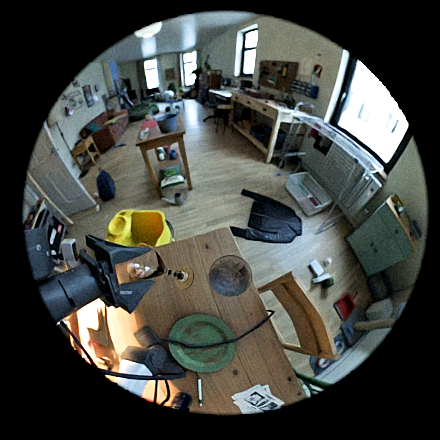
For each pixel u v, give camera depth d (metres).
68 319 0.232
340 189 1.436
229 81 2.910
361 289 0.956
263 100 1.652
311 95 1.263
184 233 1.351
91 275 0.124
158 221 1.066
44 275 0.056
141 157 2.166
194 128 2.873
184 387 0.198
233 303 0.388
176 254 0.477
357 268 1.108
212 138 2.538
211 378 0.231
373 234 0.923
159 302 0.373
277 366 0.251
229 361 0.260
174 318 0.349
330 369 0.485
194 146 2.336
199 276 0.436
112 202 1.552
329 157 1.158
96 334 0.243
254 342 0.311
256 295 0.404
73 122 1.531
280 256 1.238
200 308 0.375
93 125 2.020
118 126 2.542
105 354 0.208
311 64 1.004
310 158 1.897
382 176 0.865
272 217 1.469
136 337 0.280
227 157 2.132
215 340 0.309
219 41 2.427
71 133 1.550
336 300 0.941
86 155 2.017
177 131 1.067
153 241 1.264
